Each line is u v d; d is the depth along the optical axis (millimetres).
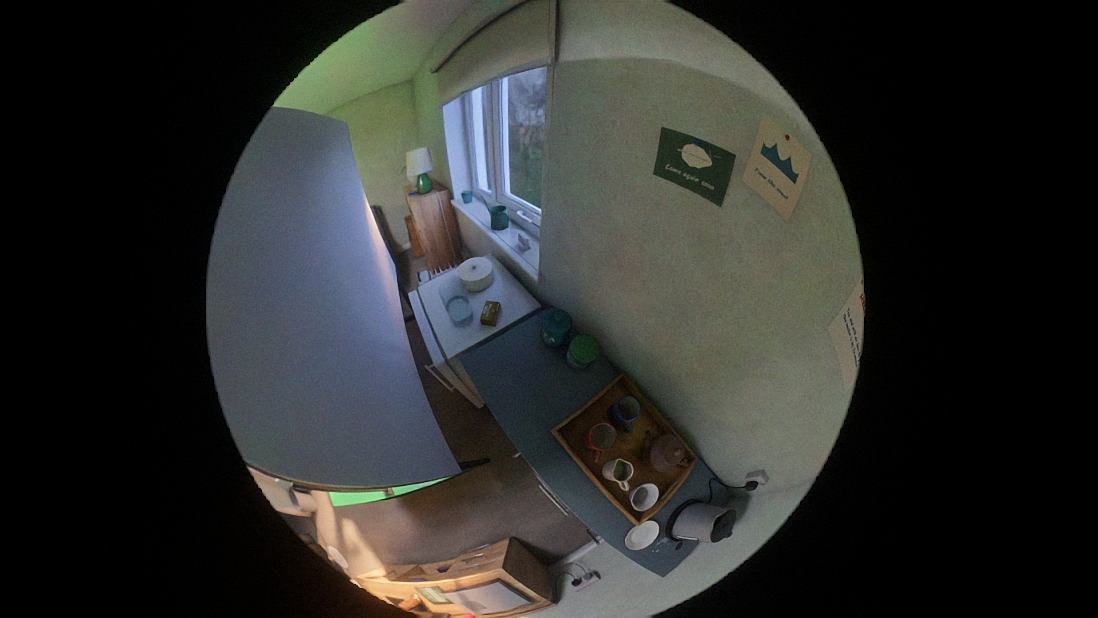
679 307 399
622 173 360
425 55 539
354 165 610
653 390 585
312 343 196
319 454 99
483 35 248
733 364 302
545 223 630
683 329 410
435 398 1377
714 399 370
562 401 626
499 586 224
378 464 208
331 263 340
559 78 292
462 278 898
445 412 1315
